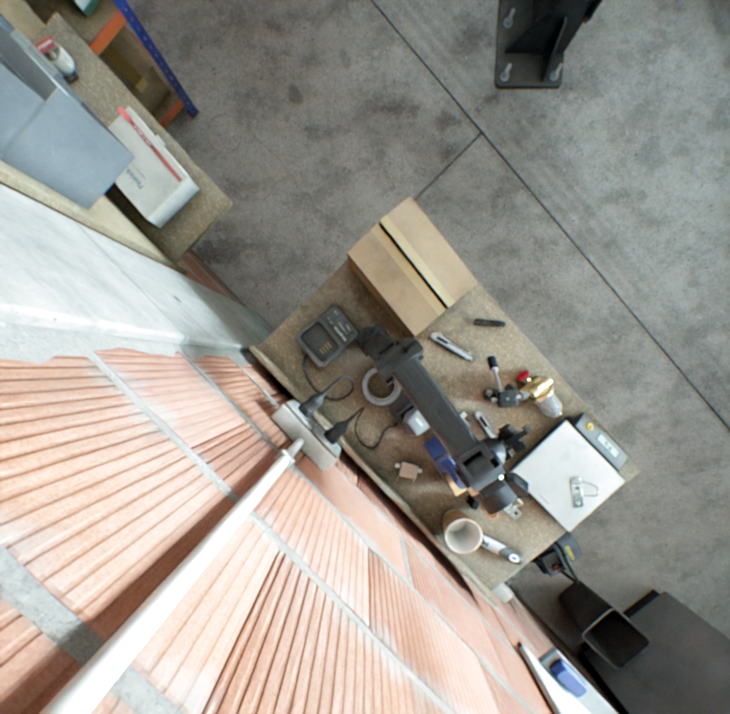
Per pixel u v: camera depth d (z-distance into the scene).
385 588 0.639
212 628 0.300
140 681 0.232
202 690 0.257
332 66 1.747
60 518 0.266
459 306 1.052
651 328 1.868
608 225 1.808
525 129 1.760
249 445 0.626
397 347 0.699
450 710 0.510
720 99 1.721
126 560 0.284
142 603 0.254
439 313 0.917
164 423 0.467
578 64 1.717
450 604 0.885
